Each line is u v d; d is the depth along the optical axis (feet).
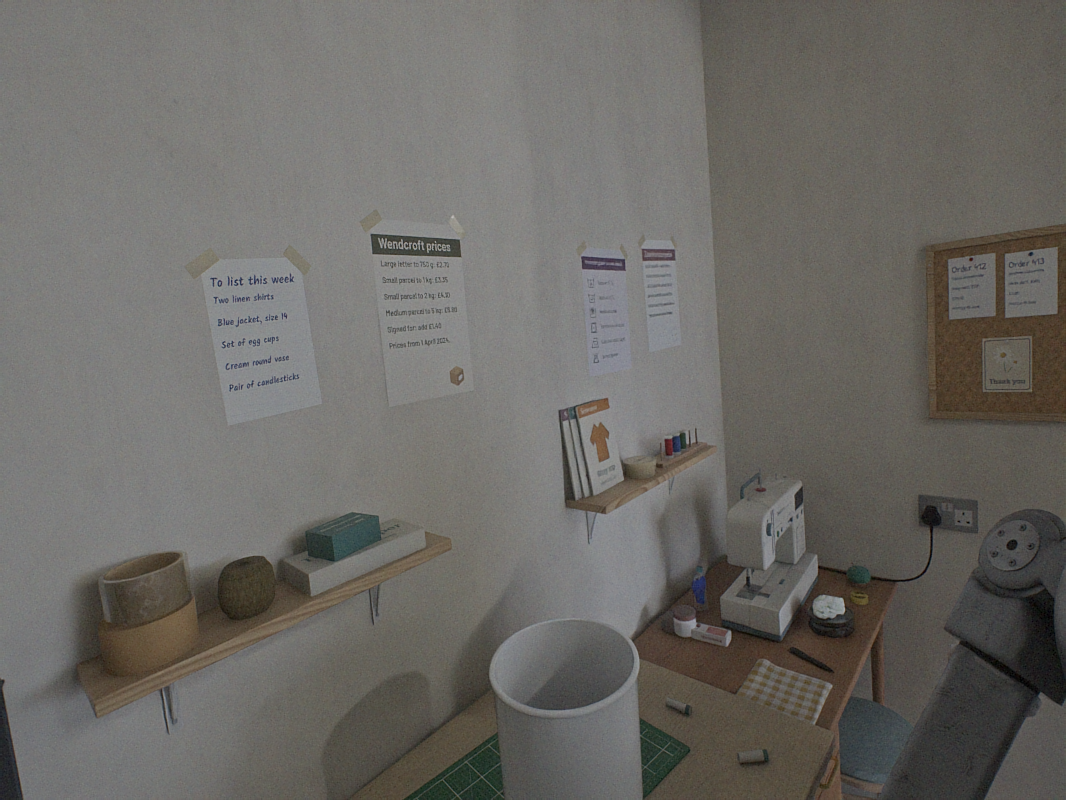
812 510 6.289
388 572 2.860
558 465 4.529
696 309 6.358
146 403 2.437
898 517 5.712
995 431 5.089
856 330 5.755
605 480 4.722
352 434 3.169
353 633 3.173
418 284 3.505
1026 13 4.602
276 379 2.851
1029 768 5.238
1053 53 4.525
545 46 4.411
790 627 5.125
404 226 3.427
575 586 4.695
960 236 5.080
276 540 2.853
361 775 3.211
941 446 5.384
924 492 5.529
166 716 2.480
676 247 6.001
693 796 2.817
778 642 4.923
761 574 5.551
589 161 4.843
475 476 3.861
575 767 2.083
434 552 3.078
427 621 3.558
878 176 5.451
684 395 6.142
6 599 2.106
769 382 6.434
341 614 3.119
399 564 2.910
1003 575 2.417
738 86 6.245
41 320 2.181
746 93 6.196
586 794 2.102
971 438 5.216
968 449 5.242
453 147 3.717
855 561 6.048
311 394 2.987
